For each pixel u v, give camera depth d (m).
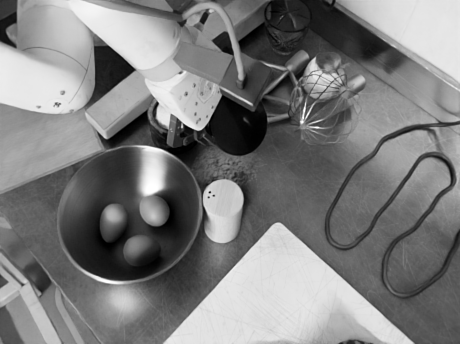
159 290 0.646
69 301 0.633
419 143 0.798
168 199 0.703
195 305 0.637
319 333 0.610
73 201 0.644
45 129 0.774
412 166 0.766
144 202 0.672
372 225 0.705
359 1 0.829
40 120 0.784
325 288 0.642
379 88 0.861
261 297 0.632
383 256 0.686
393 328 0.617
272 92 0.845
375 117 0.824
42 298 1.489
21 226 0.687
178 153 0.762
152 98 0.782
